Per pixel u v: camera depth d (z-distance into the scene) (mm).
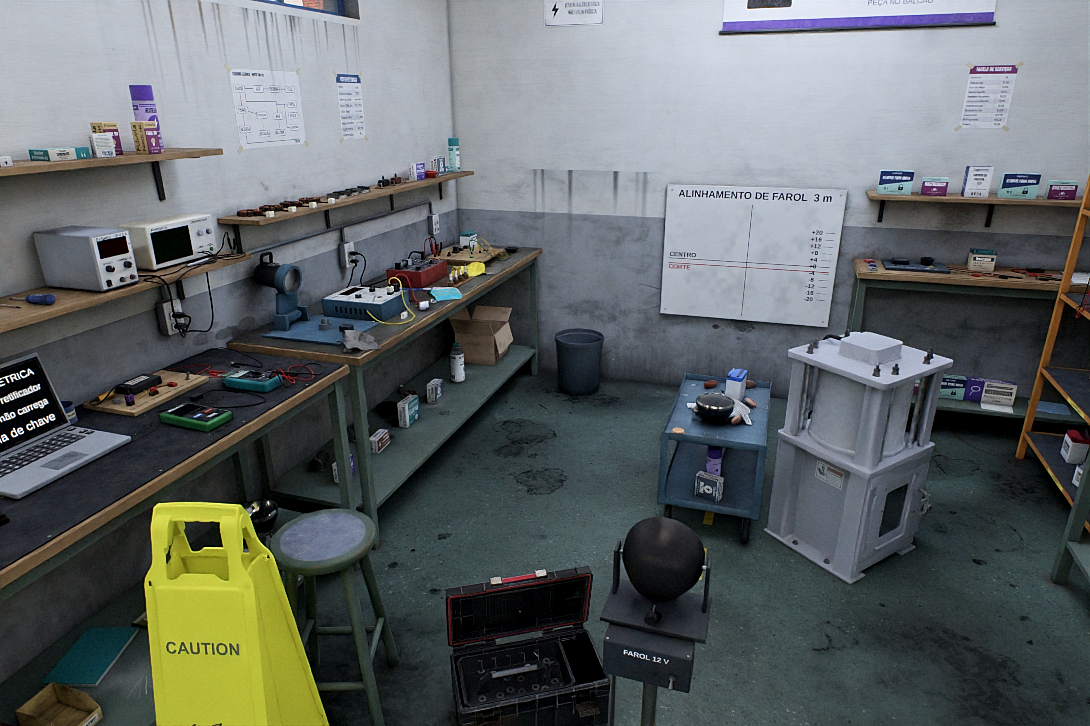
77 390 2227
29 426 1938
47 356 2121
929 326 4020
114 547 2421
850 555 2728
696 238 4244
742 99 3926
